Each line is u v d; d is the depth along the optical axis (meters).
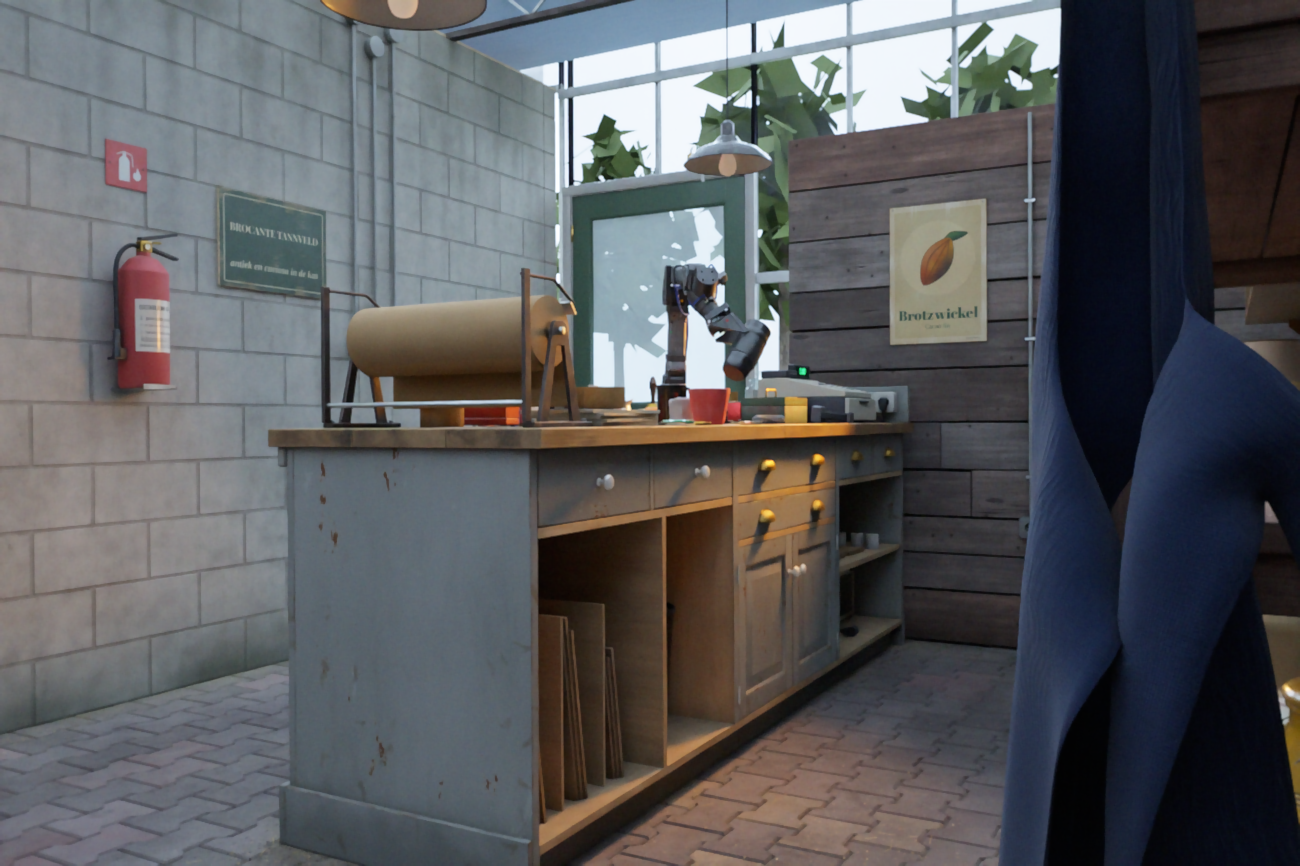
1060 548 0.630
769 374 4.013
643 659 2.498
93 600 3.413
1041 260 4.152
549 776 2.216
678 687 2.915
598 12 5.105
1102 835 0.763
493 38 5.443
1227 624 0.667
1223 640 0.667
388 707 2.179
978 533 4.281
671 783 2.617
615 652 2.536
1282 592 0.712
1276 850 0.671
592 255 5.703
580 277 5.728
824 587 3.475
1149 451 0.602
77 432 3.364
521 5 5.014
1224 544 0.553
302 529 2.294
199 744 3.042
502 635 2.035
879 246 4.466
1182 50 0.634
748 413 3.316
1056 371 0.684
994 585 4.250
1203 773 0.667
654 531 2.481
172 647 3.667
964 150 4.294
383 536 2.181
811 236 4.614
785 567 3.164
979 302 4.264
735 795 2.602
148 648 3.587
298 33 4.172
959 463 4.313
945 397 4.339
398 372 2.345
